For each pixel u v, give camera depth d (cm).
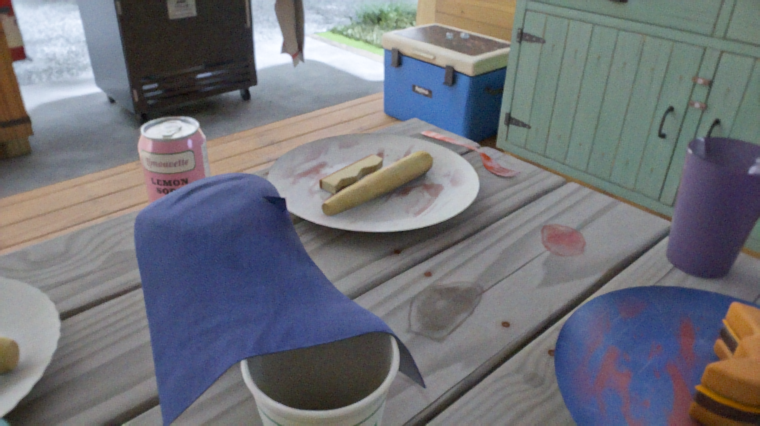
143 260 42.8
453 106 261.5
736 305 47.0
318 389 40.3
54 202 216.8
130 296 55.2
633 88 199.4
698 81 181.9
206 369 35.4
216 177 49.6
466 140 88.5
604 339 49.8
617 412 43.9
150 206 46.7
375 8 477.6
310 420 30.8
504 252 62.9
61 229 201.6
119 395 45.0
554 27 214.0
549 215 69.9
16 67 354.6
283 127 283.1
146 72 265.7
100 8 260.1
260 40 420.2
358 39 427.5
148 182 59.6
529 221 68.6
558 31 213.3
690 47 181.8
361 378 38.9
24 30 428.1
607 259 62.2
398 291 56.7
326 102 313.9
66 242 62.6
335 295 38.5
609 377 46.9
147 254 42.7
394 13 468.2
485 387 46.6
